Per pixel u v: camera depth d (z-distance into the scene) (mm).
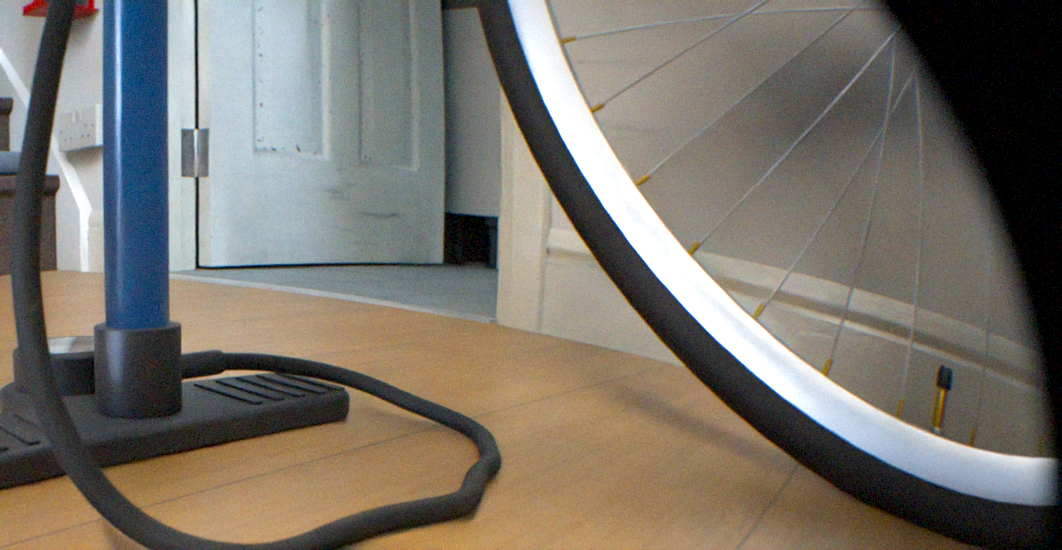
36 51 1516
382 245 1736
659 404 515
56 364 426
